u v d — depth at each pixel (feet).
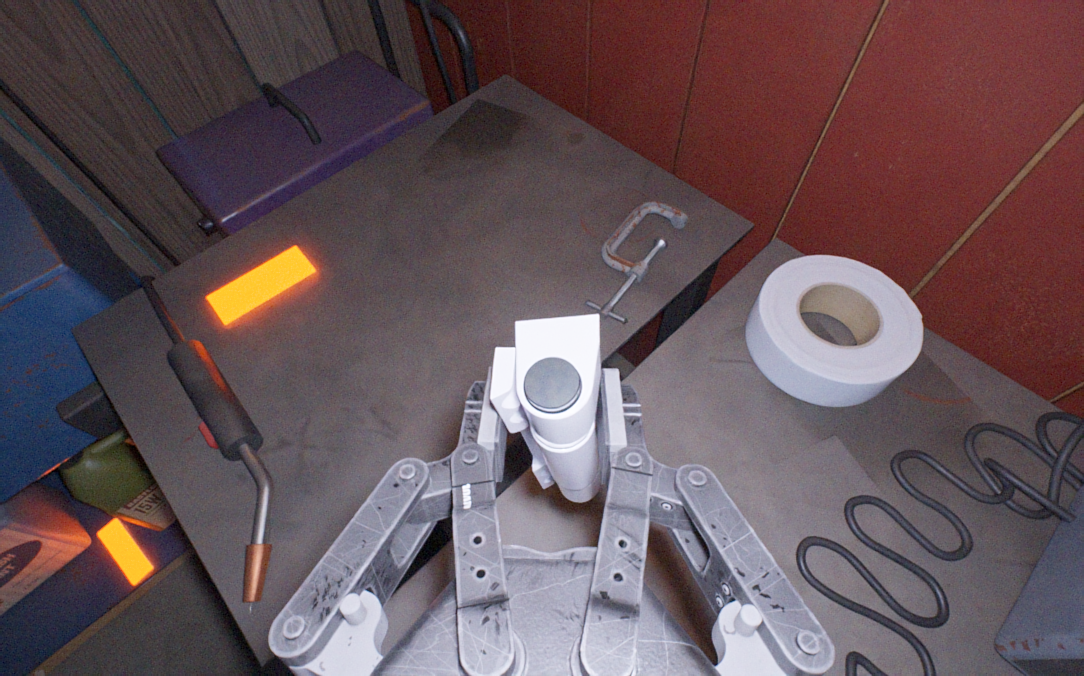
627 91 2.869
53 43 2.760
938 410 1.763
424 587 1.550
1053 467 1.599
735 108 2.447
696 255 2.147
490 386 0.617
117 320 2.102
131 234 3.588
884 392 1.805
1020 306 2.062
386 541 0.476
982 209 1.950
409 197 2.391
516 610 0.429
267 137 3.020
